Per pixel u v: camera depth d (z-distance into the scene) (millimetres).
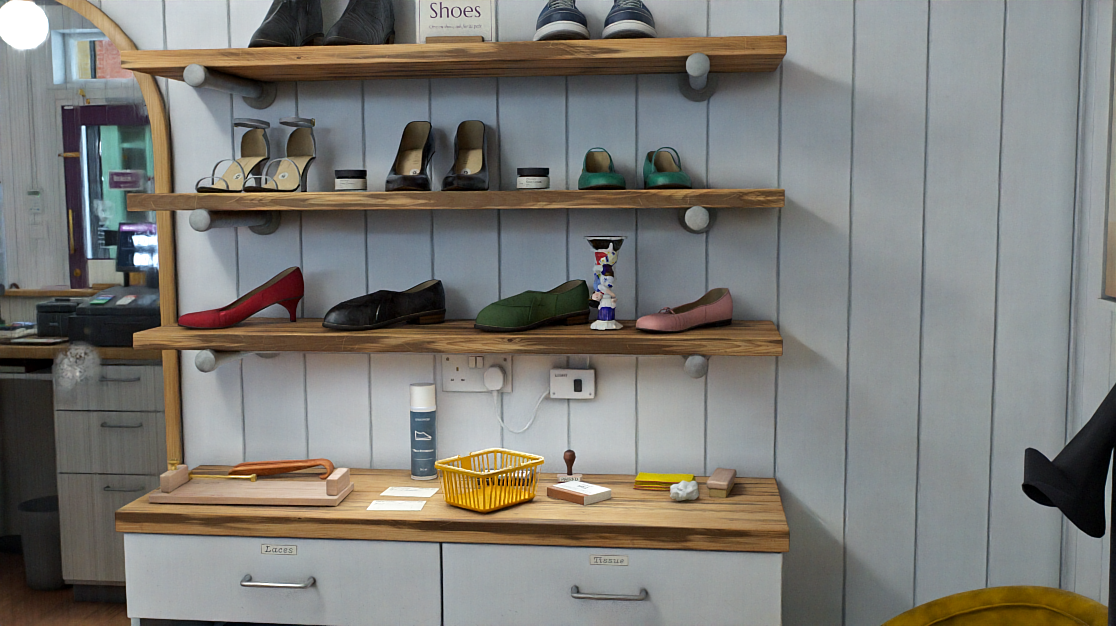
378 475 2398
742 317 2333
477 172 2194
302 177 2338
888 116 2258
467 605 2080
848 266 2298
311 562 2109
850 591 2363
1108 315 2080
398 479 2362
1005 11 2217
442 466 2130
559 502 2177
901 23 2237
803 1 2256
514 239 2374
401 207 2095
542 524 2041
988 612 2088
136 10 2422
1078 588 2234
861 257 2292
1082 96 2211
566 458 2313
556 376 2363
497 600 2072
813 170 2286
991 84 2229
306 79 2357
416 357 2425
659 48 2010
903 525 2336
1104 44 2108
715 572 2018
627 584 2040
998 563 2320
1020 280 2259
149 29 2423
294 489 2219
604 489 2198
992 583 2326
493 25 2169
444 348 2112
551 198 2060
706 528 2006
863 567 2354
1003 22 2215
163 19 2419
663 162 2295
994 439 2296
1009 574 2320
